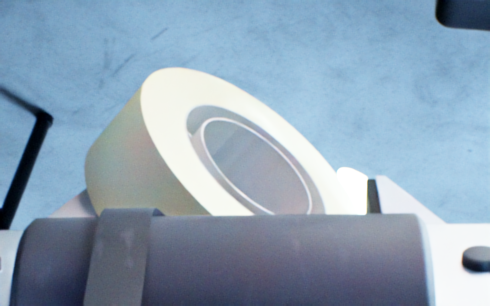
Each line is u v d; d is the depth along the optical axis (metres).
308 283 0.182
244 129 0.289
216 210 0.257
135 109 0.269
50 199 2.239
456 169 2.005
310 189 0.291
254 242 0.187
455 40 1.734
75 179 2.172
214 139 0.289
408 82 1.830
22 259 0.188
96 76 1.911
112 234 0.189
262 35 1.780
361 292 0.181
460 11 0.330
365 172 2.046
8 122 2.046
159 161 0.259
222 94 0.293
